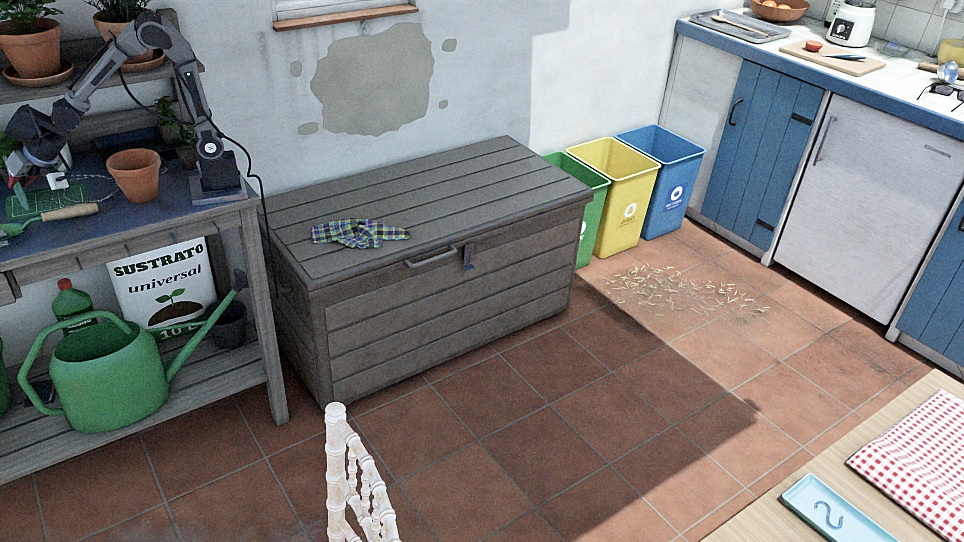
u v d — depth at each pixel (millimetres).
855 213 2739
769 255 3132
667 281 3039
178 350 2226
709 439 2324
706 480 2188
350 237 2134
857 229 2752
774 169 2958
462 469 2175
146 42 1502
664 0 3025
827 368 2637
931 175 2466
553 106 2965
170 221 1679
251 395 2380
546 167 2602
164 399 2039
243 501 2043
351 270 2024
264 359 2112
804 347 2728
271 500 2050
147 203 1729
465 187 2444
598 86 3062
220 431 2248
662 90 3331
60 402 1912
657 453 2265
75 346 1941
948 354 2589
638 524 2047
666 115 3379
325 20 2175
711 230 3400
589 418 2373
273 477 2115
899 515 1239
